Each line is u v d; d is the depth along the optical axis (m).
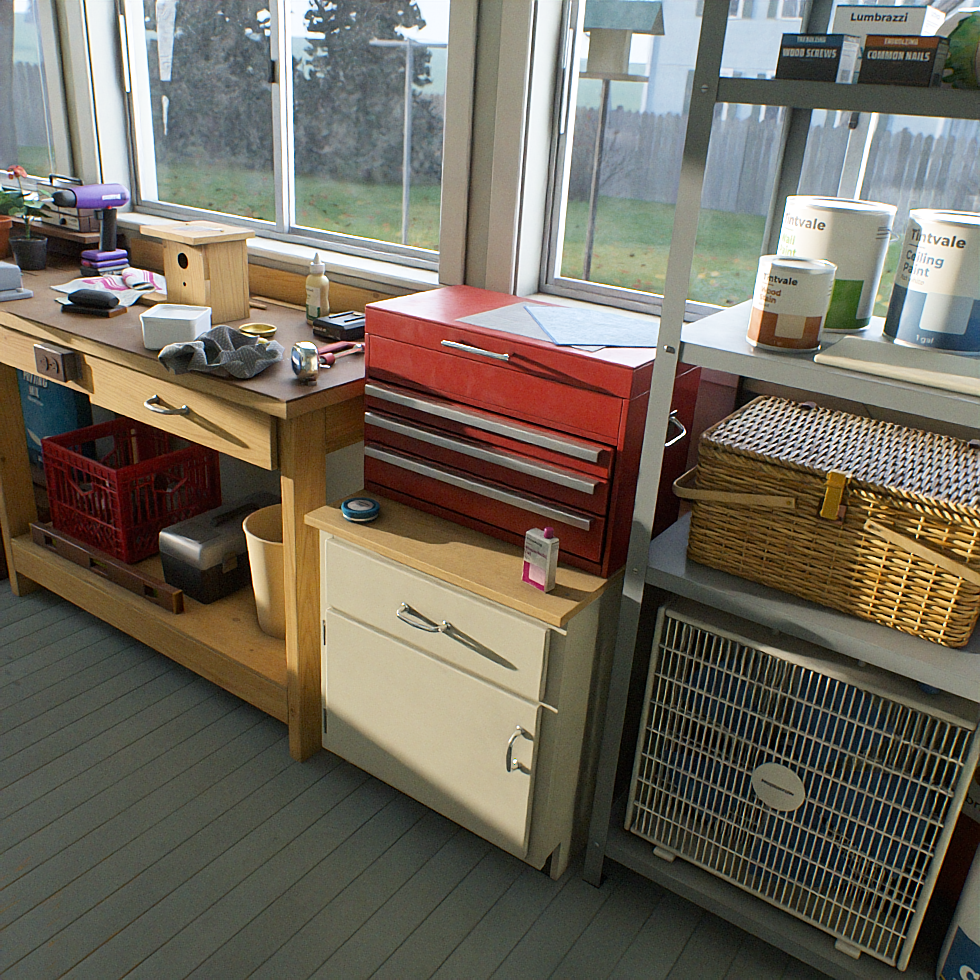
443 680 1.700
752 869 1.660
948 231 1.348
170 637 2.239
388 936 1.680
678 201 1.310
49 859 1.792
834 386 1.265
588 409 1.517
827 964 1.556
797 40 1.278
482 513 1.699
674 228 1.325
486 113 1.953
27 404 2.965
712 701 1.634
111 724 2.166
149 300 2.257
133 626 2.324
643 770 1.740
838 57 1.246
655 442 1.446
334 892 1.762
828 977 1.659
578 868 1.857
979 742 1.336
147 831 1.872
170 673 2.361
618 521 1.570
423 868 1.830
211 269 2.092
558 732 1.612
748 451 1.423
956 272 1.358
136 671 2.360
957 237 1.343
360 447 2.466
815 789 1.555
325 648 1.898
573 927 1.723
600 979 1.626
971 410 1.176
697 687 1.585
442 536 1.708
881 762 1.534
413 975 1.610
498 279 2.040
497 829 1.737
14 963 1.583
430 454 1.729
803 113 1.592
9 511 2.544
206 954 1.622
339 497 2.572
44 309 2.171
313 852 1.849
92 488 2.589
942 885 1.680
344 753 1.941
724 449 1.447
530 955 1.662
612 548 1.582
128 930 1.657
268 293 2.432
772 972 1.662
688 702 1.679
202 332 1.944
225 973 1.590
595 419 1.515
